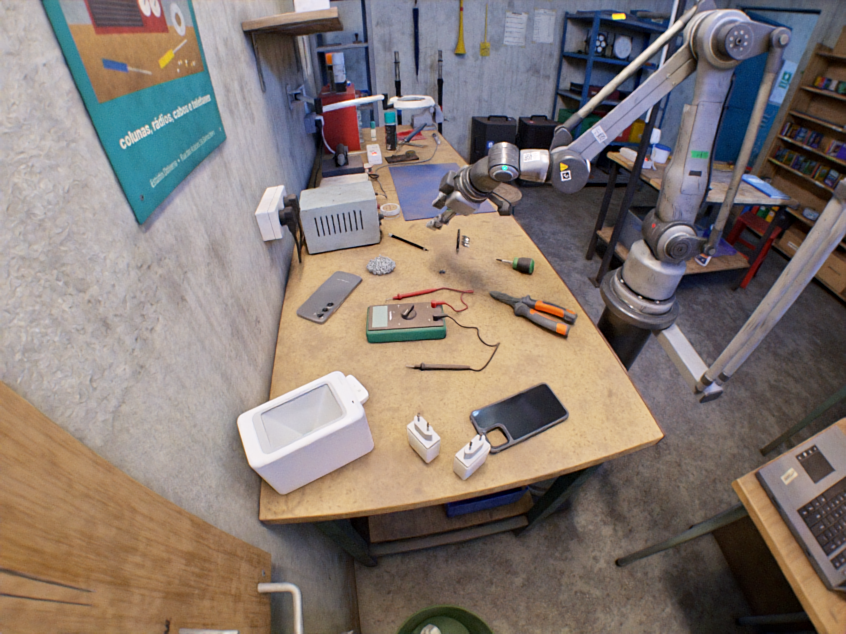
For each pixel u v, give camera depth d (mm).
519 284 766
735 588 815
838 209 236
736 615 755
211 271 413
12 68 123
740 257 1887
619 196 3070
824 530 380
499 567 997
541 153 471
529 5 2293
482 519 935
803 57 1795
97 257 208
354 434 437
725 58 297
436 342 648
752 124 317
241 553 321
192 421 319
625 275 586
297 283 792
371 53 1607
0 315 125
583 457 470
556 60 2651
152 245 284
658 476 1167
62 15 148
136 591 164
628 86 2857
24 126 137
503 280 777
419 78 2660
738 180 369
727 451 1195
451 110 2902
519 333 658
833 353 1521
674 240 477
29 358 142
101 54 192
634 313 573
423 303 676
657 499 1101
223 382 410
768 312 343
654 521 1043
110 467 176
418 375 594
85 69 178
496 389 568
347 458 468
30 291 146
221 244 451
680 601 828
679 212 460
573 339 642
